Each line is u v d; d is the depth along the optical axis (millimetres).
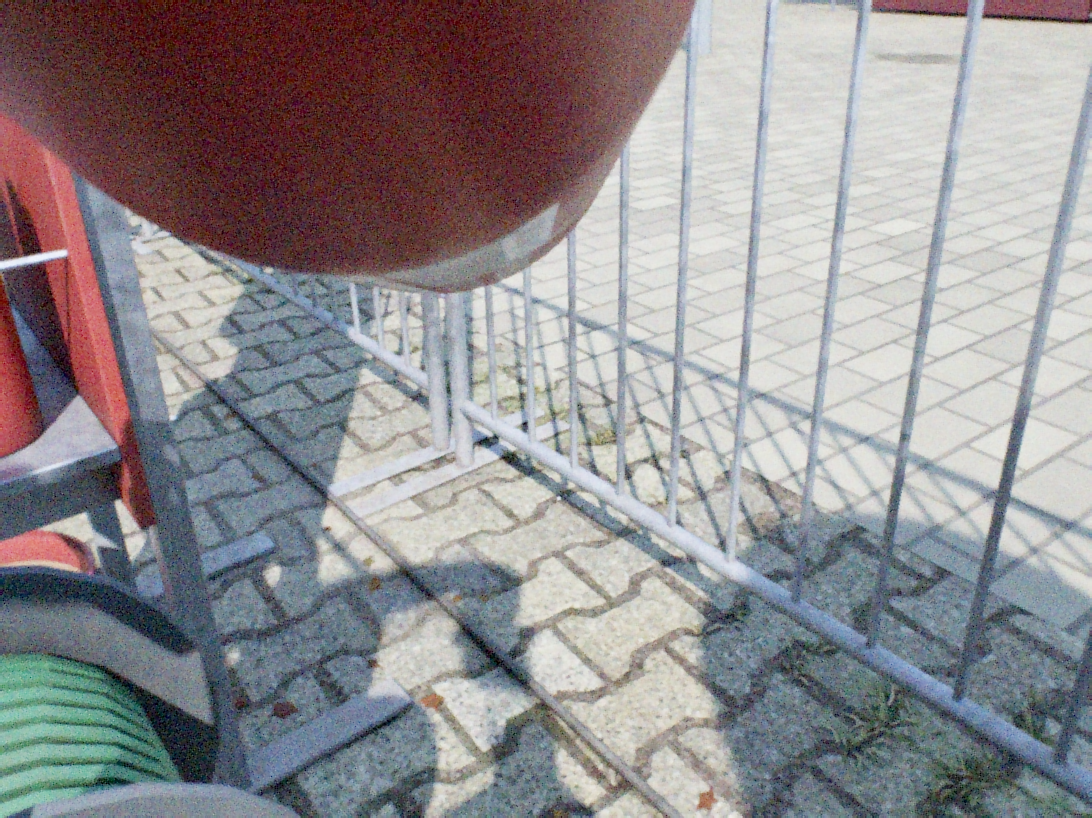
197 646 642
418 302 2732
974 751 1184
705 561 1321
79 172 79
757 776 1156
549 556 1586
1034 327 858
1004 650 1348
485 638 1373
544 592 1494
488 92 62
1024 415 892
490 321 1620
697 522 1663
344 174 65
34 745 488
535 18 57
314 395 2182
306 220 74
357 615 1459
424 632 1414
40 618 563
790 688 1291
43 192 819
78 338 893
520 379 2233
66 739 500
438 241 86
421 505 1742
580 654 1366
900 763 1169
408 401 2141
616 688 1302
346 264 88
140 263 3157
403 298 1868
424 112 60
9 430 859
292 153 60
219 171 63
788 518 1669
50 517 936
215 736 676
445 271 112
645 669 1331
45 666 555
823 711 1252
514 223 91
